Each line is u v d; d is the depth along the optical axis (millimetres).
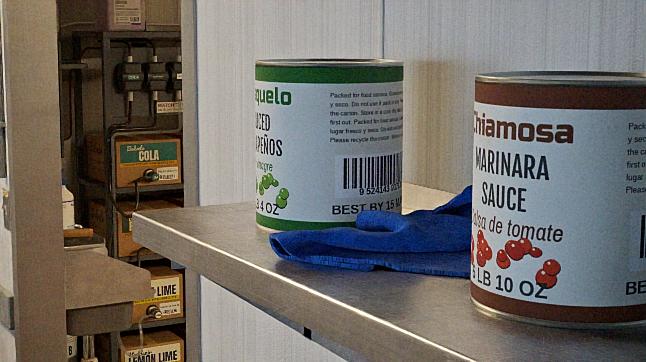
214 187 1778
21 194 2935
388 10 1296
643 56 951
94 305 3400
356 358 1346
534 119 764
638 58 956
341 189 1090
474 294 836
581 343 737
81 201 4871
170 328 5089
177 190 5170
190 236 1107
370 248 980
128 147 4555
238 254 1020
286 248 970
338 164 1086
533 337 751
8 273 3071
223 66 1715
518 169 776
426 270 940
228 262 1023
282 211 1108
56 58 2937
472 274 841
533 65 1077
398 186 1139
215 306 1808
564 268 768
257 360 1681
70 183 4902
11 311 3026
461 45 1176
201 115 1804
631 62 964
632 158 756
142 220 1220
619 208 759
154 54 4496
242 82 1659
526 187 774
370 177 1099
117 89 4485
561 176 760
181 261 1126
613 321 770
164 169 4649
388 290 883
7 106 2923
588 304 768
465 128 1180
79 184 4857
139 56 4515
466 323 786
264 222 1133
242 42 1649
